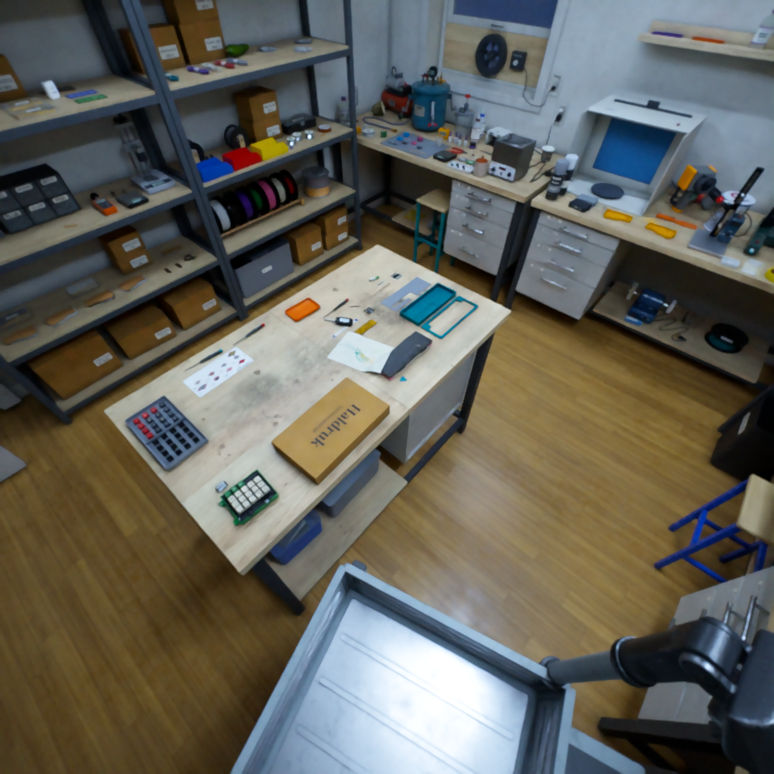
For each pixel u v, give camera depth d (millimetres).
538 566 1730
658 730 1095
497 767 716
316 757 723
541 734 700
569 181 2162
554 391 2355
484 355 1662
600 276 2228
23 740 1358
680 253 1880
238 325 2698
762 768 327
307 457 1045
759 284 1749
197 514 991
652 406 2291
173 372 1289
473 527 1836
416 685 791
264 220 2614
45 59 1676
